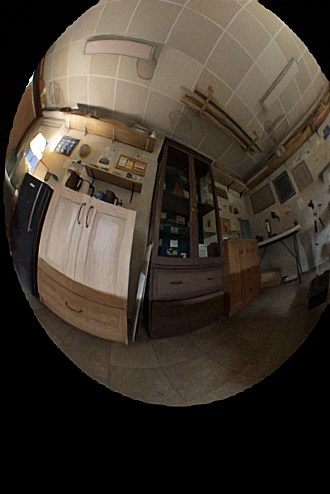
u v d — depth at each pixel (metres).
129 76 1.052
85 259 0.460
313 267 0.531
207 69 1.009
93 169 0.974
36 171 0.561
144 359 0.236
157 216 0.889
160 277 0.688
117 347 0.257
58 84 0.575
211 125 1.704
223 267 1.041
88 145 1.156
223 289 0.868
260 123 1.478
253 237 2.065
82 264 0.434
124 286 0.518
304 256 0.808
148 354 0.287
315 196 0.809
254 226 2.114
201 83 1.181
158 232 0.836
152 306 0.565
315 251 0.563
